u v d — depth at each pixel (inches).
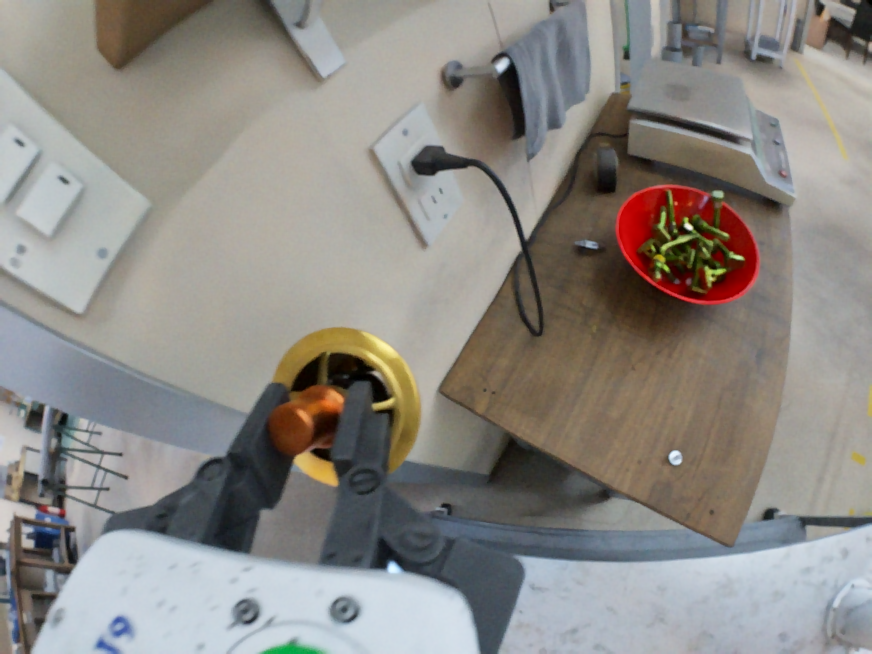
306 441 3.74
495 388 16.51
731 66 57.10
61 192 2.97
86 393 4.49
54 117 2.44
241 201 6.33
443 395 18.17
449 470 25.16
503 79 9.73
